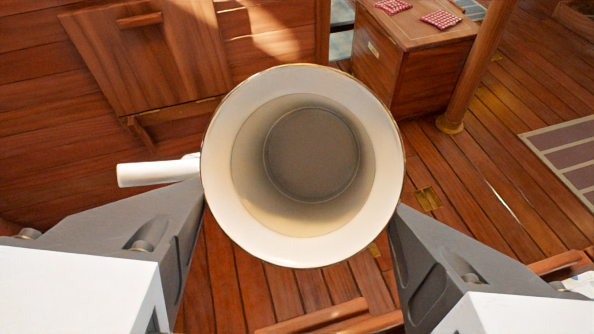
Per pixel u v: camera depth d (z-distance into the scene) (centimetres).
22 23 80.2
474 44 134.4
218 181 12.6
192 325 114.9
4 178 114.5
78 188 128.4
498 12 119.7
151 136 117.9
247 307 118.0
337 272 124.6
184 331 114.1
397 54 142.6
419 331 10.0
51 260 6.9
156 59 92.3
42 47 85.8
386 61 153.8
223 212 12.6
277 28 100.6
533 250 126.2
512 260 10.3
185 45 91.6
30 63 88.0
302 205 20.2
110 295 6.6
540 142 160.2
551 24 229.6
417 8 155.3
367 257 127.8
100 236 8.2
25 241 7.5
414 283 10.7
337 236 12.5
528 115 172.9
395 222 13.0
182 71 97.4
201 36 90.9
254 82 11.9
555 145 158.6
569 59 202.7
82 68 93.2
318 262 12.3
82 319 6.1
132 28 84.1
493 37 126.8
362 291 119.7
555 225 132.3
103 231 8.4
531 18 235.8
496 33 125.4
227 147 12.7
